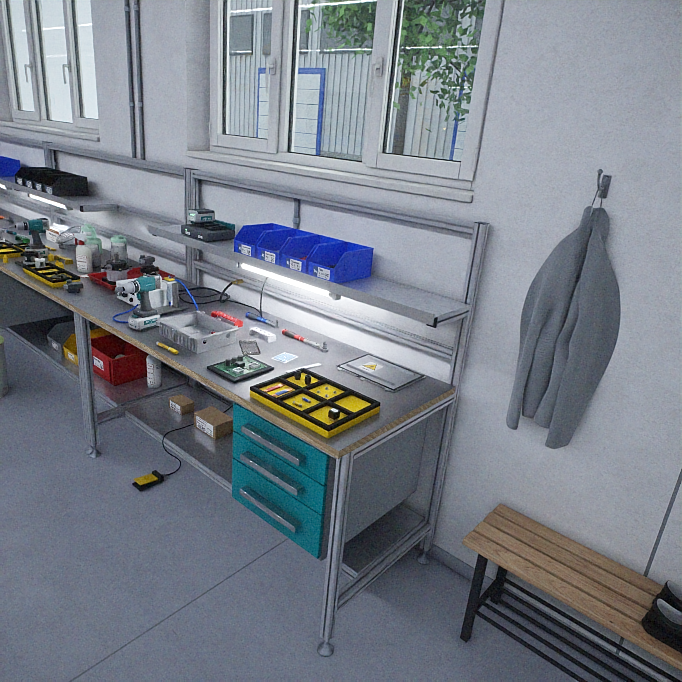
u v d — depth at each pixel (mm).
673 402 1764
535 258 1954
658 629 1684
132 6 3159
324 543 1952
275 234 2496
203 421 2963
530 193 1916
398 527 2401
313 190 2566
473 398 2247
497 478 2256
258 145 2887
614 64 1667
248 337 2518
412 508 2550
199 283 3326
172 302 2795
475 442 2287
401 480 2269
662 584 1914
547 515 2145
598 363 1878
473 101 2084
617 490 1944
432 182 2296
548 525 2151
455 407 2268
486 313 2126
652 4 1573
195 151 3089
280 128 2789
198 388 3493
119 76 3399
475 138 2110
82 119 4014
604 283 1787
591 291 1773
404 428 1981
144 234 3609
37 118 4481
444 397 2159
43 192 3719
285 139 2797
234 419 2099
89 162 3874
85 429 3075
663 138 1626
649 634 1705
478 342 2176
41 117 4479
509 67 1869
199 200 3147
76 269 3321
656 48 1590
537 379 1917
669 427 1788
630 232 1738
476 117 2090
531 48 1810
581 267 1815
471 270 2064
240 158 2854
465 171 2166
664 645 1671
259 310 2889
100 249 3460
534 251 1951
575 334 1802
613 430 1908
